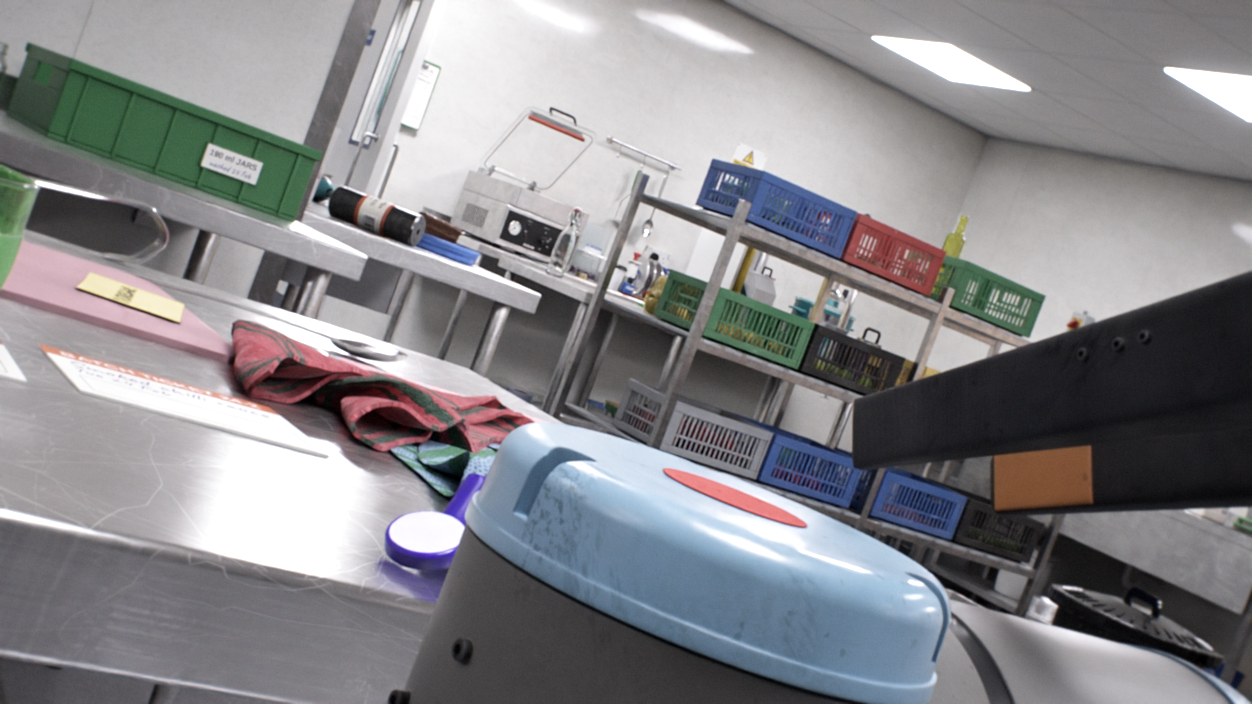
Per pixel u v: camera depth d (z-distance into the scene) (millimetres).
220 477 557
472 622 280
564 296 8313
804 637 262
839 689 265
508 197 7410
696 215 5467
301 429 712
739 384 8979
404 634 490
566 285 5693
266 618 467
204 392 703
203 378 750
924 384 377
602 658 263
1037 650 340
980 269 5538
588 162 8198
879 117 9013
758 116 8626
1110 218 8521
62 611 437
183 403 659
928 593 282
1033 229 8945
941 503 5711
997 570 8501
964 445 362
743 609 260
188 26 2839
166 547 449
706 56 8385
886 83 8951
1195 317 316
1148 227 8301
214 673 463
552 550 270
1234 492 384
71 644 441
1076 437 342
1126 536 7102
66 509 446
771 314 5157
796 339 5233
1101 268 8479
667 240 8533
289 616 470
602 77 8123
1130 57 6320
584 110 8118
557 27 7940
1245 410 310
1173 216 8190
